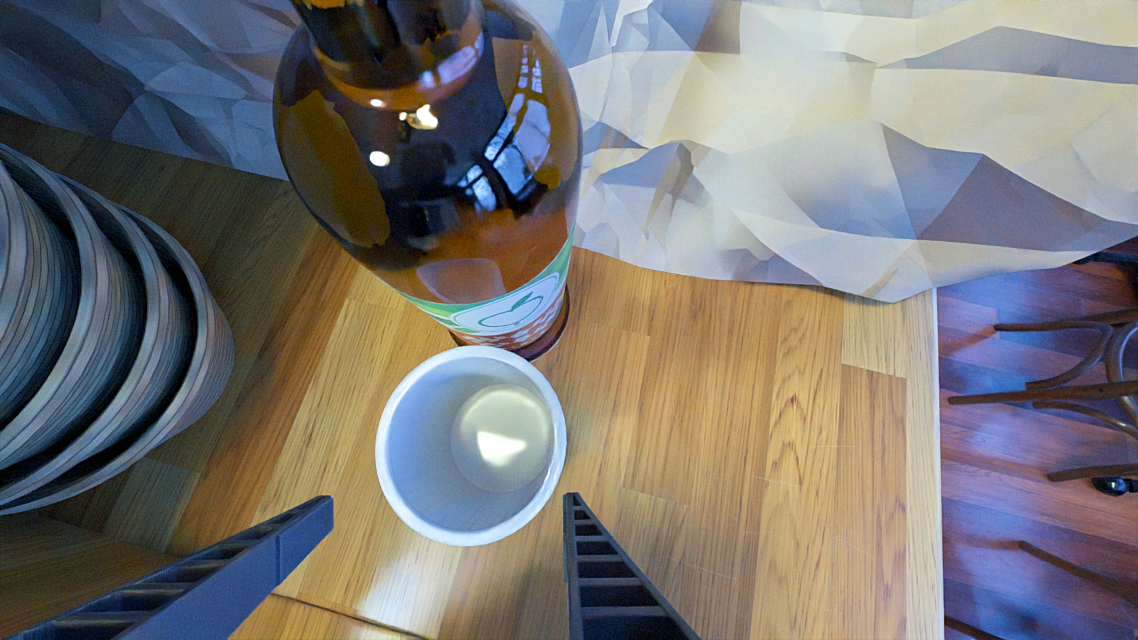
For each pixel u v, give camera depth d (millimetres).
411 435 179
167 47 234
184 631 77
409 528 239
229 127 287
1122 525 1131
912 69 167
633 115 231
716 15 189
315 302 280
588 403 260
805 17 174
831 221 219
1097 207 168
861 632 224
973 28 151
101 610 77
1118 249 1376
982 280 1343
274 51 219
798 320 276
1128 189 158
